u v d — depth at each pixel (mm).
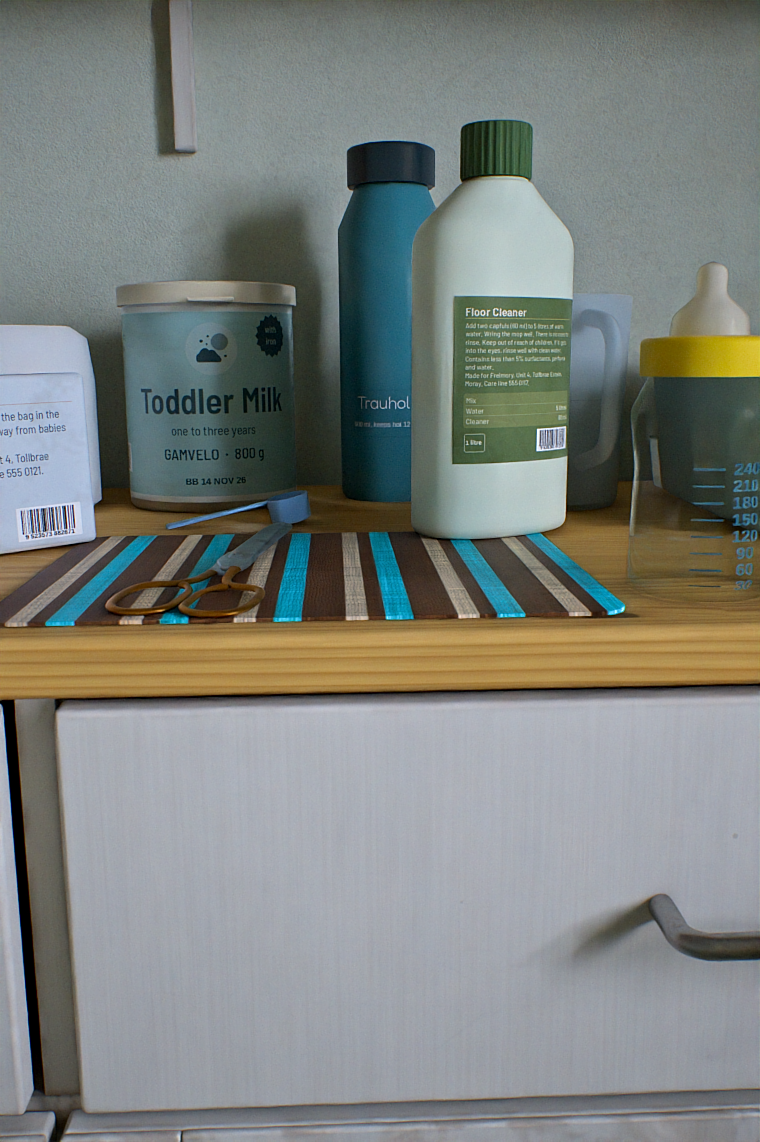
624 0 893
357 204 793
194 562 574
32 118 892
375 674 435
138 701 444
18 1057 462
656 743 445
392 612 458
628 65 903
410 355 798
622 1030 471
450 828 449
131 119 896
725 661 440
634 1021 470
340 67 894
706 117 914
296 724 437
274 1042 465
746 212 930
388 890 453
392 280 786
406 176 782
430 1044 468
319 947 457
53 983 477
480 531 631
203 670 432
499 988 464
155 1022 461
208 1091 468
